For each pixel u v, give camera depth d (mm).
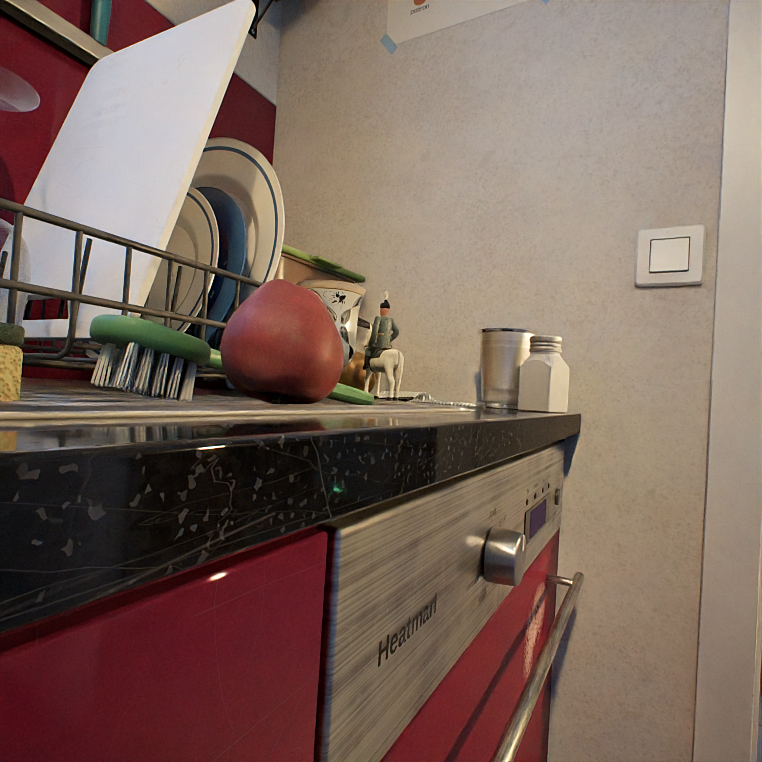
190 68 447
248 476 125
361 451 173
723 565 629
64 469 85
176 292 452
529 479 510
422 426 220
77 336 373
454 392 816
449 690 327
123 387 267
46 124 645
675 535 661
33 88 630
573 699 711
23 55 618
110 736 117
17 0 592
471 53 830
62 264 422
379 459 185
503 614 447
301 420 194
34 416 134
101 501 91
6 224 610
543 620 633
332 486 158
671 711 654
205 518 113
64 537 86
